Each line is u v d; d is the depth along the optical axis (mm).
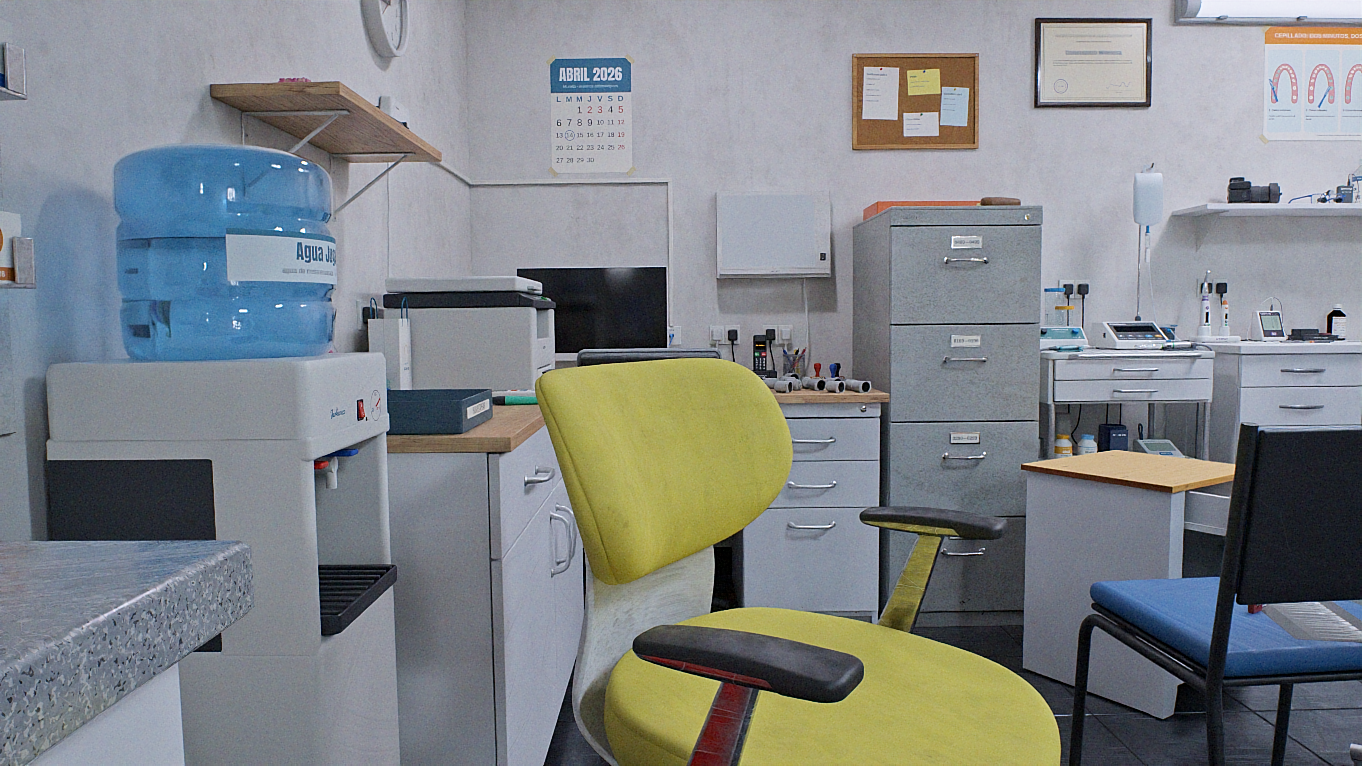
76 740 291
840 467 2810
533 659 1763
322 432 1102
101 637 258
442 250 3020
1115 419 3479
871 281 3097
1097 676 2340
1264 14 3322
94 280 1203
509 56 3389
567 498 2327
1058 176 3414
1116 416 3478
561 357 3276
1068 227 3427
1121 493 2263
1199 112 3395
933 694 1104
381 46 2335
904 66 3379
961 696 1103
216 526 1073
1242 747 2048
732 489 1243
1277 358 2986
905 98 3387
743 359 3467
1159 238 3429
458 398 1725
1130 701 2265
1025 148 3407
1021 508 2867
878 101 3388
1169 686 2201
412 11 2688
